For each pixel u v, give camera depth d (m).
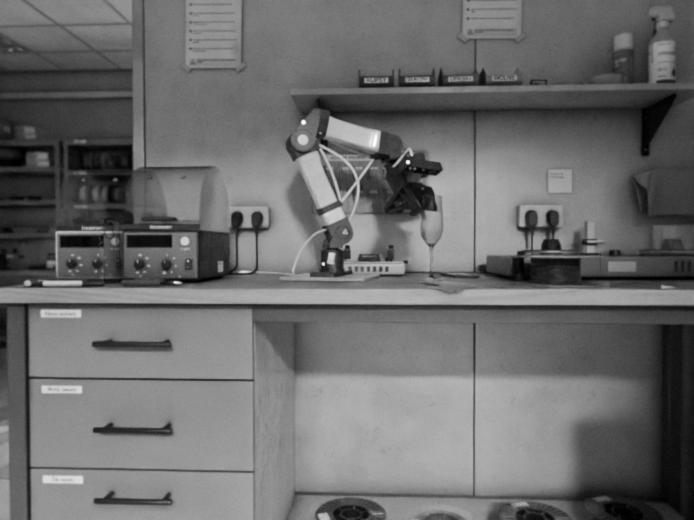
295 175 1.834
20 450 1.206
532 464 1.815
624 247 1.786
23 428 1.205
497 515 1.669
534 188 1.797
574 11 1.779
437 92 1.587
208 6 1.832
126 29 4.622
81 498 1.212
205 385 1.193
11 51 5.141
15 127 5.360
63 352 1.207
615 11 1.773
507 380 1.813
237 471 1.200
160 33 1.847
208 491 1.197
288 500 1.677
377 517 1.519
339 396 1.842
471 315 1.162
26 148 5.637
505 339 1.811
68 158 5.709
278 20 1.827
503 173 1.801
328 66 1.822
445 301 1.124
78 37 4.795
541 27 1.785
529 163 1.796
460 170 1.807
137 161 1.857
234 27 1.829
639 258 1.392
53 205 5.707
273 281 1.384
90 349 1.204
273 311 1.183
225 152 1.845
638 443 1.797
